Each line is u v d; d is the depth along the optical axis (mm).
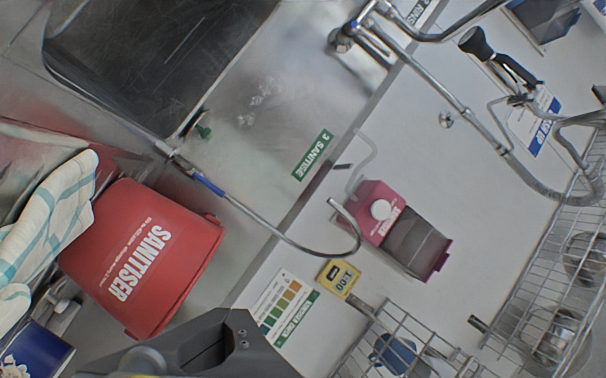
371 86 710
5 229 199
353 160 747
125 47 511
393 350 633
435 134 787
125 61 513
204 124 645
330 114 693
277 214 676
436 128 787
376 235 658
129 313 364
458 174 802
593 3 767
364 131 751
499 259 834
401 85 767
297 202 689
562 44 873
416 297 786
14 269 180
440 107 789
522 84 529
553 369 619
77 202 267
